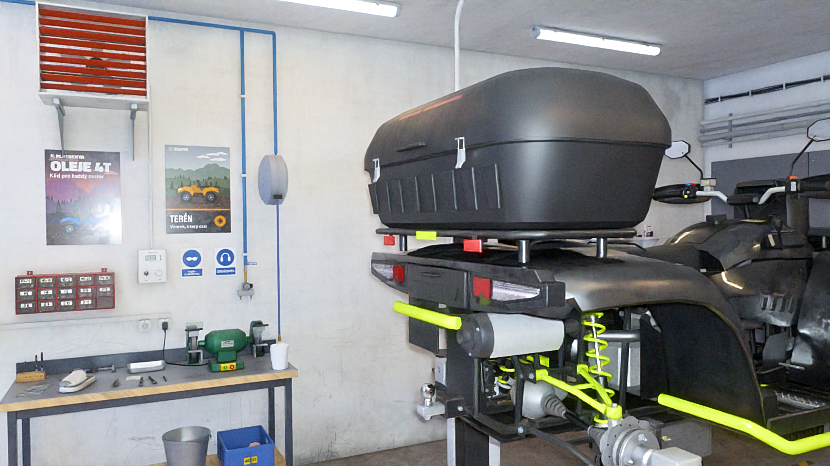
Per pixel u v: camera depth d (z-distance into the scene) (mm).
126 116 3988
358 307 4697
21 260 3748
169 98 4099
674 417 2195
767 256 2396
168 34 4092
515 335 1869
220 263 4249
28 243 3762
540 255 1782
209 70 4207
